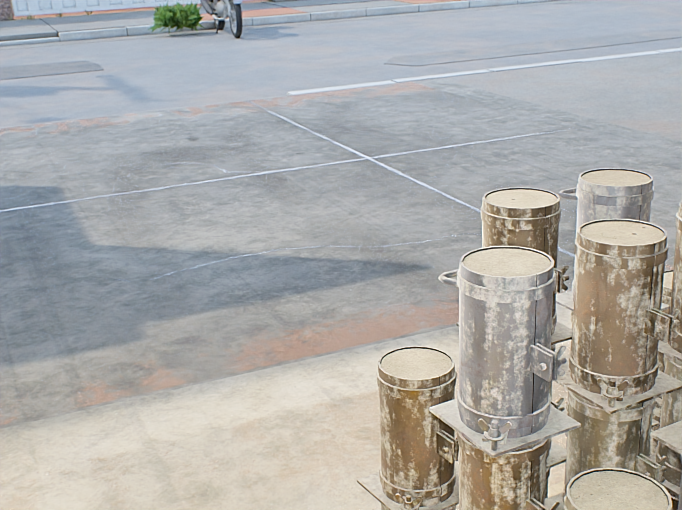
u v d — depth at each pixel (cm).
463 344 107.8
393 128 481.3
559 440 188.2
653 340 114.8
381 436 130.9
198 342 240.1
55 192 387.4
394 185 376.4
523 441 106.8
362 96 574.8
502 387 105.5
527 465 109.4
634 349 113.6
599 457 119.4
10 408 210.4
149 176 406.6
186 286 278.4
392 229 322.3
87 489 178.3
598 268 111.5
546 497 143.4
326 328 245.2
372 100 560.3
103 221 345.3
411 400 124.7
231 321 252.1
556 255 130.0
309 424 198.2
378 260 293.2
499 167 396.9
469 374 107.7
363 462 183.4
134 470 184.0
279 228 328.6
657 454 135.4
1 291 280.7
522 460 108.6
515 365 104.5
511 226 125.8
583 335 116.0
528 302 102.2
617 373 114.8
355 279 278.3
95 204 367.6
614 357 114.2
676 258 124.9
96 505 173.2
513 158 410.8
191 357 231.8
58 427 201.4
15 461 189.0
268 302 263.9
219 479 179.7
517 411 106.5
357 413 201.9
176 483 179.0
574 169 388.8
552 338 132.6
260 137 473.5
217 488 176.9
